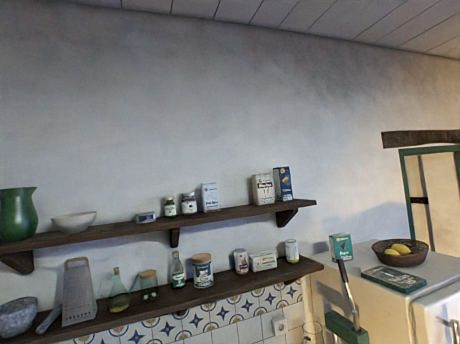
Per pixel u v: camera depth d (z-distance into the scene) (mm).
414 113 1794
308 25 1412
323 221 1402
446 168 2180
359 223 1494
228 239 1192
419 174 2587
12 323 731
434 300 750
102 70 1070
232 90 1282
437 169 2252
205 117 1216
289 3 1209
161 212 1096
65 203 969
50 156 967
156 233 1079
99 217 1007
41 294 909
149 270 969
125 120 1083
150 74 1143
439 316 733
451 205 2162
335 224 1429
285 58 1424
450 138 1916
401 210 1634
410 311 775
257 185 1153
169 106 1159
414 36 1635
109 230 836
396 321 813
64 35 1030
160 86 1154
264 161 1305
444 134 1893
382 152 1626
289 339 1240
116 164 1051
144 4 1118
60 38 1024
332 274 1104
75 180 990
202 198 1082
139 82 1121
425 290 814
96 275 981
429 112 1861
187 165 1159
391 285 843
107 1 1072
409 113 1773
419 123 1802
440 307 738
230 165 1236
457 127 1975
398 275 899
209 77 1244
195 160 1175
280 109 1374
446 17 1439
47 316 857
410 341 770
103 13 1096
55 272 933
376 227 1539
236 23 1333
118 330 980
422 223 2590
